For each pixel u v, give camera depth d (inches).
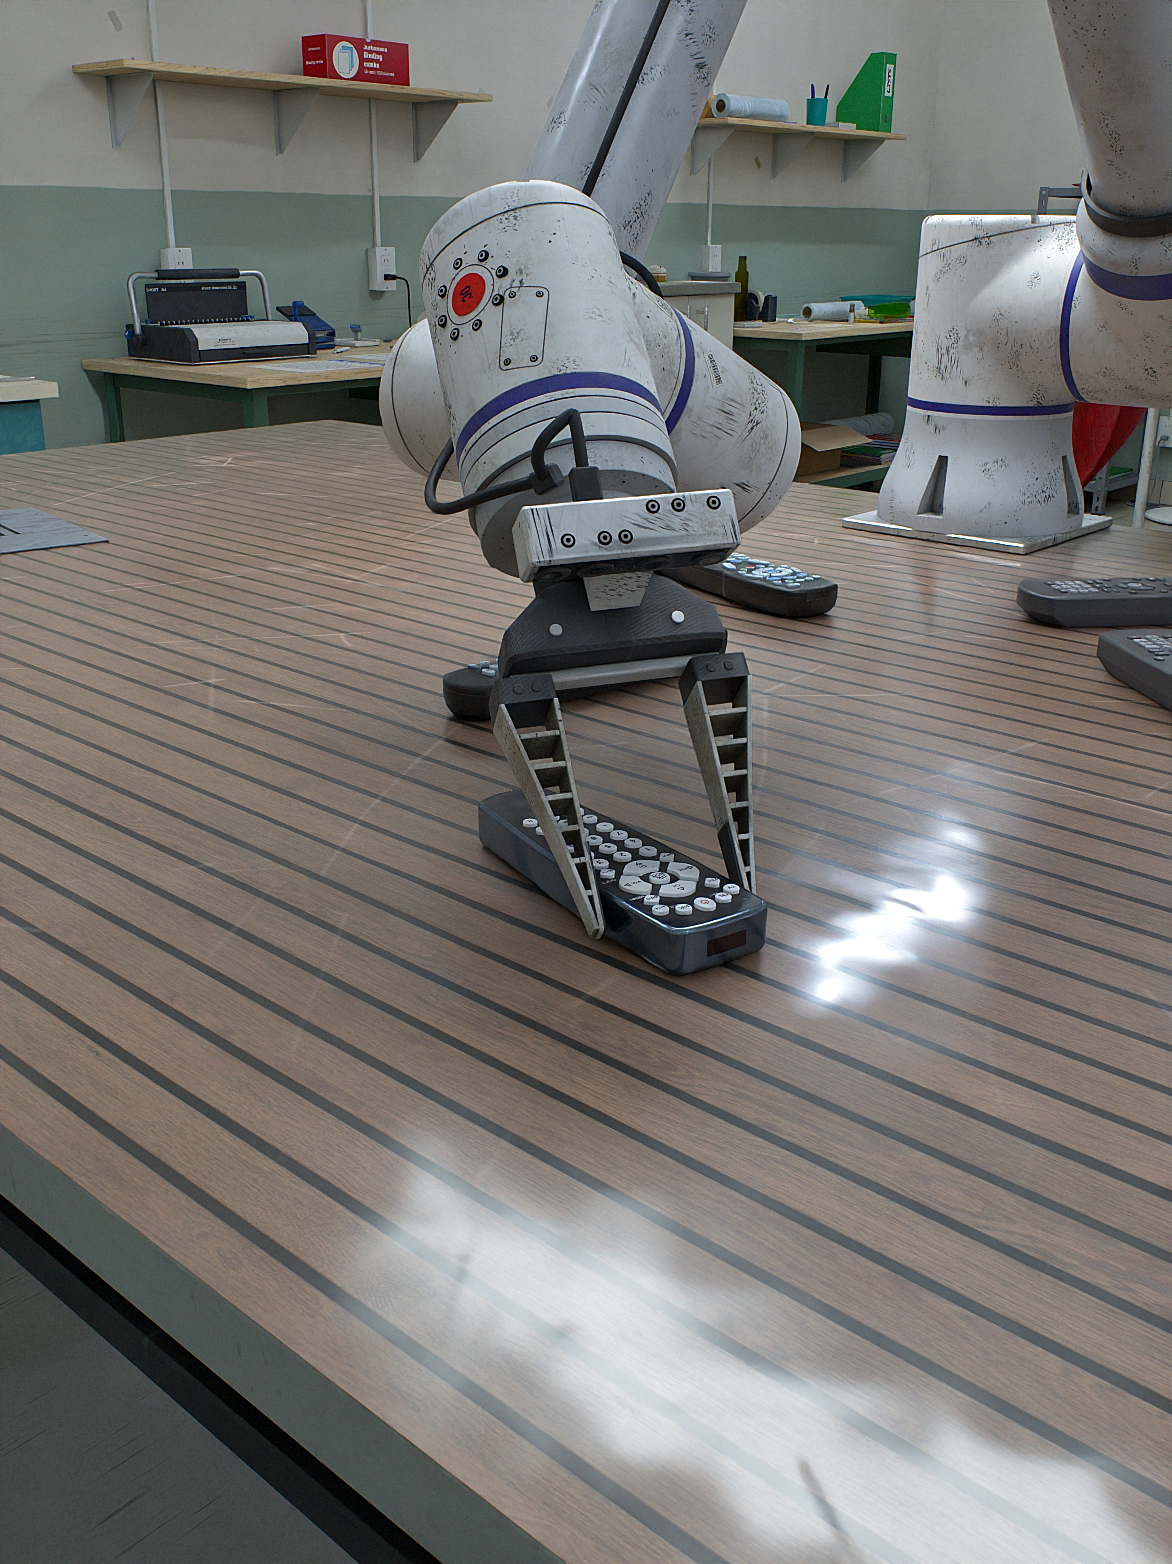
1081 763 32.64
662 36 34.34
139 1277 17.59
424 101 166.74
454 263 27.25
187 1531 39.31
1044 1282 16.50
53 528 56.87
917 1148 18.90
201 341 138.54
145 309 149.56
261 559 52.22
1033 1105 19.84
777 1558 13.05
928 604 46.48
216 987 22.80
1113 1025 21.86
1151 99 42.27
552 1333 15.69
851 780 31.55
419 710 35.96
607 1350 15.46
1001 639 42.54
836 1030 21.68
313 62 153.12
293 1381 15.61
